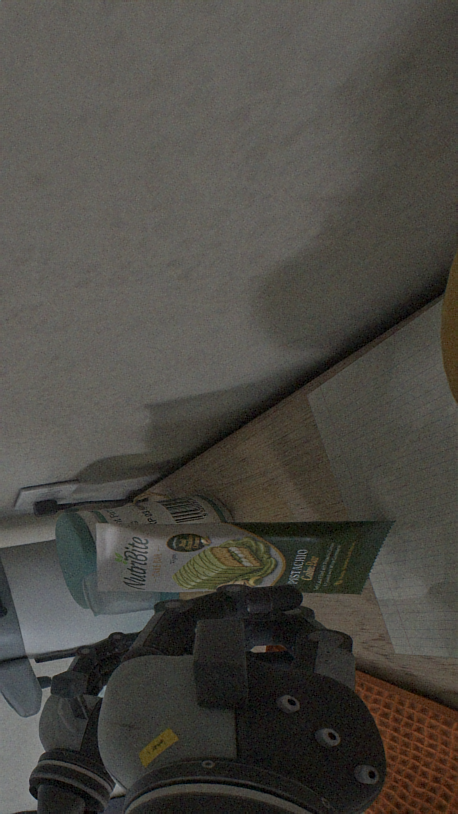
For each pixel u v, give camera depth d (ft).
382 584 1.189
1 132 0.487
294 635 0.800
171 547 1.198
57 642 2.421
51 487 2.103
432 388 0.955
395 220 0.728
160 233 0.671
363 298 0.948
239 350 1.090
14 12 0.388
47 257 0.681
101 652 1.529
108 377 1.116
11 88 0.446
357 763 0.507
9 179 0.543
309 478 1.340
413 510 1.060
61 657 2.462
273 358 1.166
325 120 0.536
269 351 1.122
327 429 1.232
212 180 0.593
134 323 0.898
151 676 0.609
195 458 1.905
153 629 0.739
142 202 0.610
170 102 0.485
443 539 1.011
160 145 0.533
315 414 1.257
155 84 0.465
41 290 0.753
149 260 0.725
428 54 0.481
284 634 0.822
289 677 0.569
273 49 0.451
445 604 1.043
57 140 0.506
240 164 0.576
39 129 0.491
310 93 0.501
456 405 0.920
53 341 0.913
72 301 0.796
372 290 0.923
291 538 1.142
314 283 0.865
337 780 0.492
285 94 0.498
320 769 0.491
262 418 1.464
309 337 1.083
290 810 0.425
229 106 0.500
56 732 1.325
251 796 0.433
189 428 1.632
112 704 0.630
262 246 0.737
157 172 0.568
